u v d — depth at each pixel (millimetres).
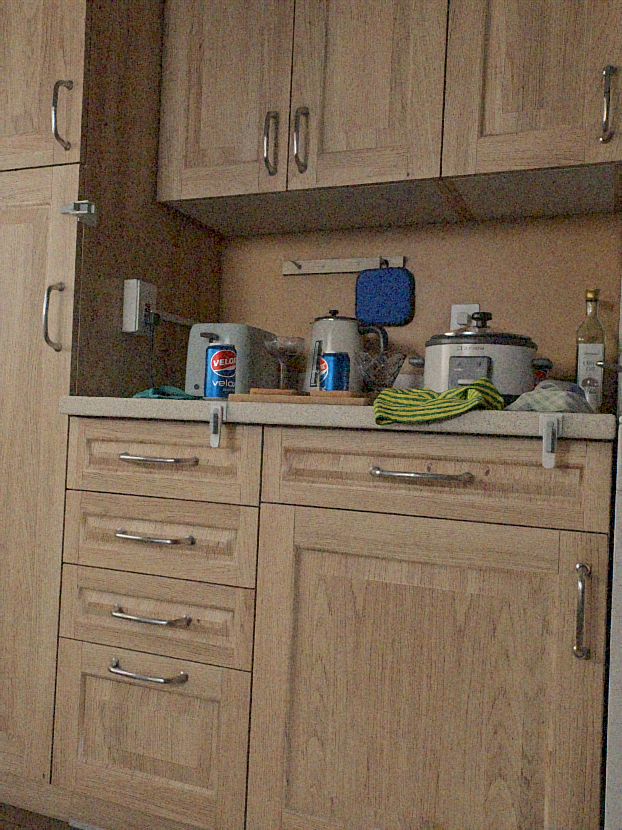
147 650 1440
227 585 1385
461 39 1508
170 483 1430
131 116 1686
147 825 1505
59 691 1517
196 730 1395
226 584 1378
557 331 1739
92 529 1498
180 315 1904
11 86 1608
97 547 1492
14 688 1566
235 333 1691
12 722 1566
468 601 1208
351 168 1592
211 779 1387
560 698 1150
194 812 1391
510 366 1436
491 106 1488
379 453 1273
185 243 1913
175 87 1767
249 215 1861
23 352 1578
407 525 1249
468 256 1823
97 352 1604
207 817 1380
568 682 1146
